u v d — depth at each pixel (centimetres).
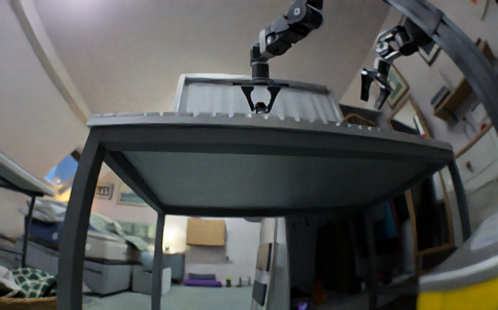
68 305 21.7
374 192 80.8
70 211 30.3
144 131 39.0
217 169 57.4
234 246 345.2
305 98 148.5
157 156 51.2
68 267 25.3
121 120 39.1
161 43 184.3
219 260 332.6
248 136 38.9
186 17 158.4
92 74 212.2
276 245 112.4
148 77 226.5
